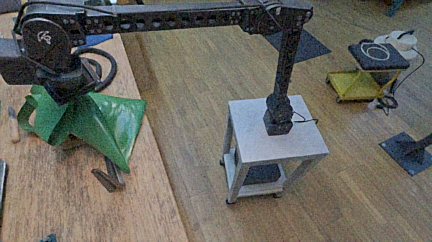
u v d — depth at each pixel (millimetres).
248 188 1219
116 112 668
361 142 1659
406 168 1527
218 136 1678
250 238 1264
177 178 1475
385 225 1313
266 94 1947
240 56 2266
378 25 2654
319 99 1918
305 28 2595
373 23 2677
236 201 1389
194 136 1676
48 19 297
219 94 1942
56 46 319
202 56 2259
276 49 2337
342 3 2976
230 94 1943
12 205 544
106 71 842
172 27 384
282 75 613
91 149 640
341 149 1621
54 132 555
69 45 327
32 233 507
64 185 575
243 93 1952
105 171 599
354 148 1628
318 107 1863
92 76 466
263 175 1160
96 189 570
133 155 629
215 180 1469
